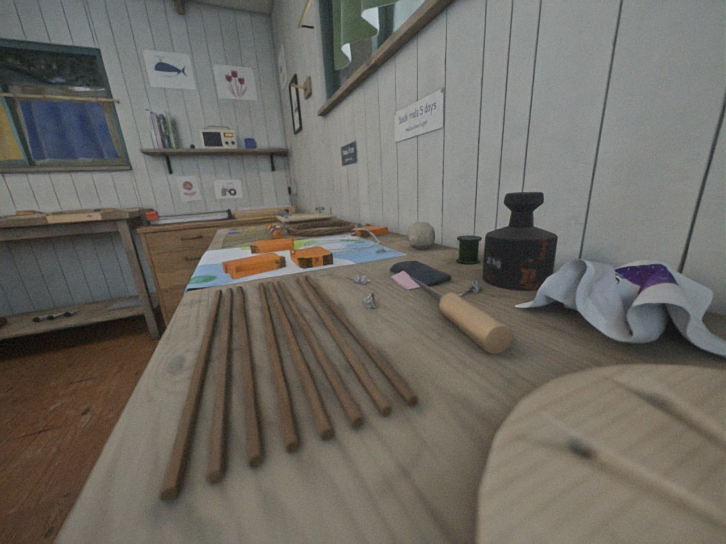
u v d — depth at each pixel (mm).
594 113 415
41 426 1314
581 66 420
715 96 311
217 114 2365
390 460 172
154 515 149
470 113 622
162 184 2329
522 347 280
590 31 403
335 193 1560
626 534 106
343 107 1264
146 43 2093
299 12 1626
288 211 2155
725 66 302
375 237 883
